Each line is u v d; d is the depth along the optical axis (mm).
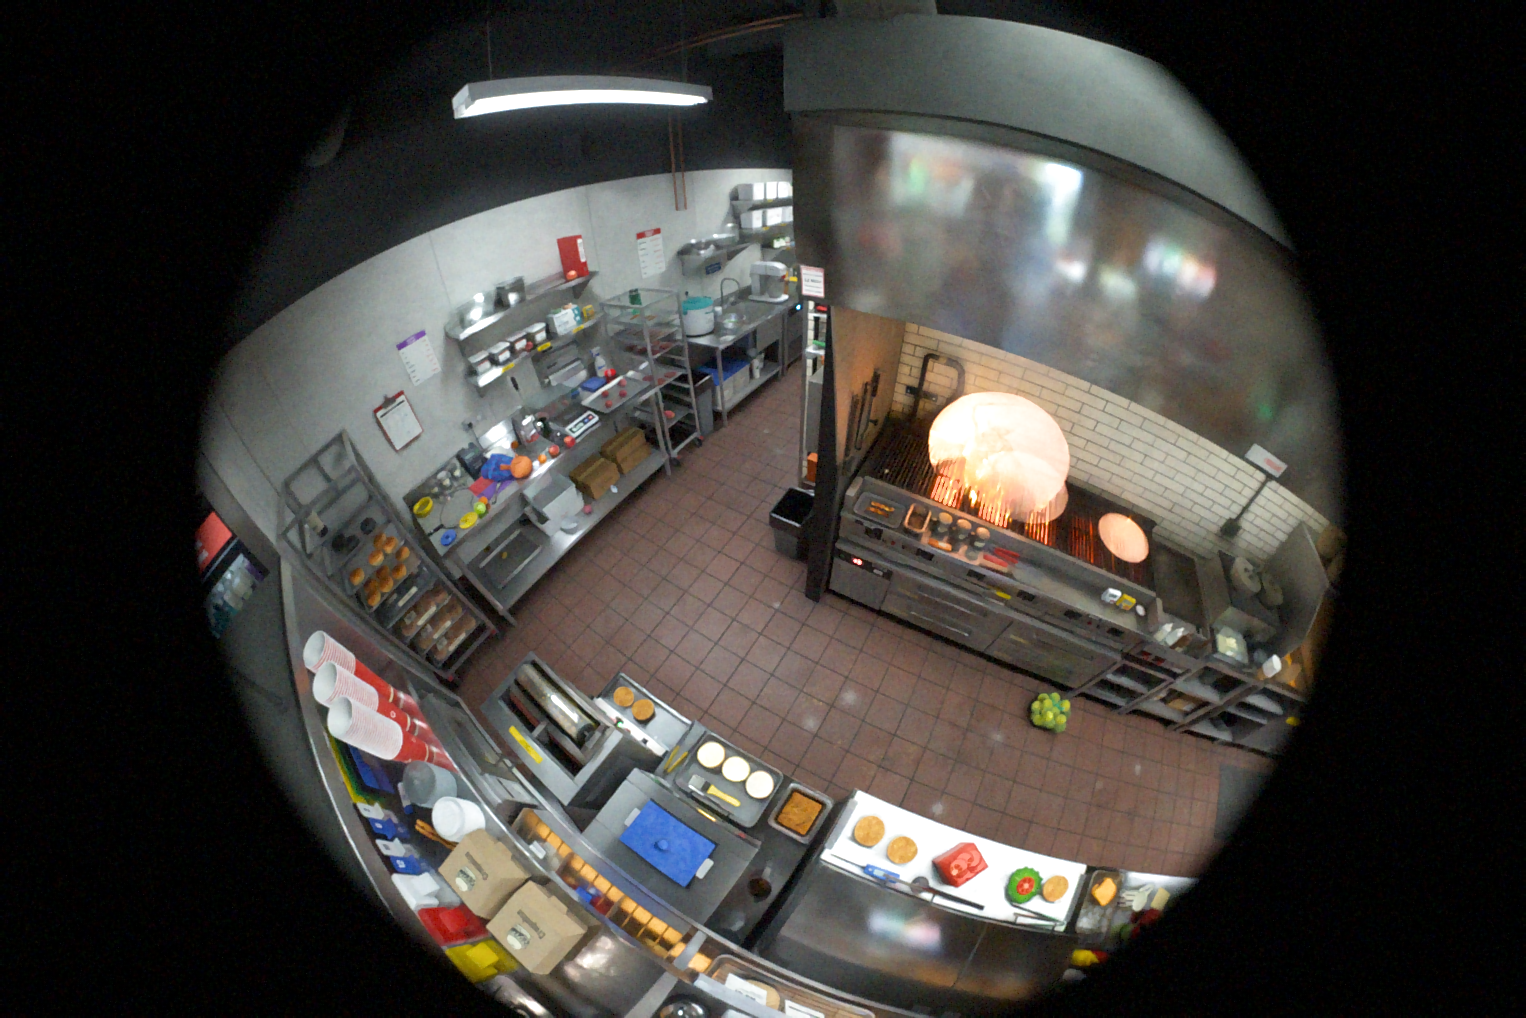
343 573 1319
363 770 428
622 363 3298
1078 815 1354
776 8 1637
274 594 343
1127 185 441
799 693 2121
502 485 2097
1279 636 914
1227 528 1343
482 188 1579
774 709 2051
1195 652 1175
